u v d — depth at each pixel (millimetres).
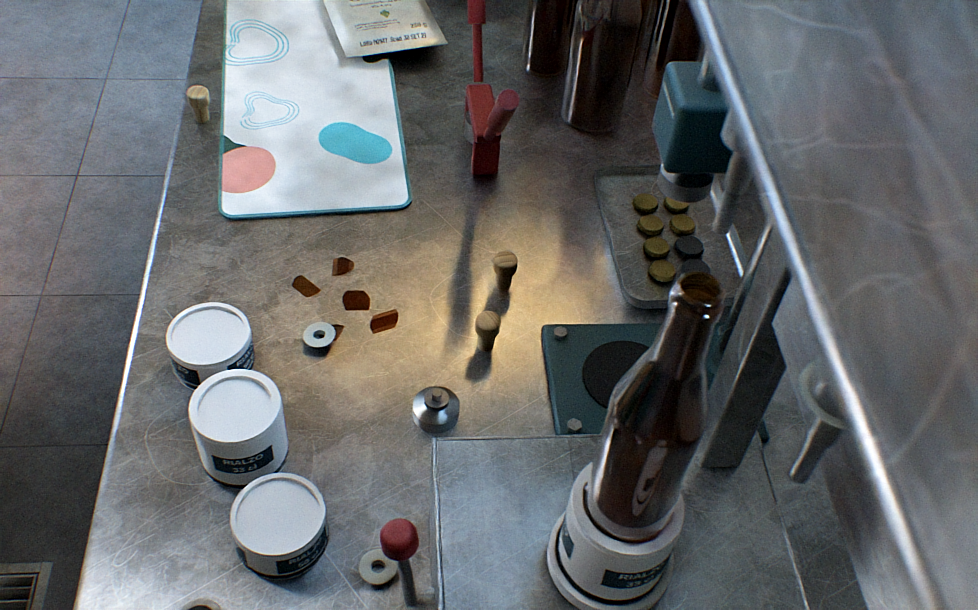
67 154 2513
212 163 1189
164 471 911
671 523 678
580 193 1196
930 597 153
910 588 156
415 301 1066
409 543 692
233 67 1309
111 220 2371
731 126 432
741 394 741
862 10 170
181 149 1202
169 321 1027
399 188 1176
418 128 1257
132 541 863
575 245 1137
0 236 2314
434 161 1217
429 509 892
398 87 1310
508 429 965
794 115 199
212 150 1205
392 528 697
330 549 870
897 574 507
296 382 986
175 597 833
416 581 856
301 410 964
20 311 2172
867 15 168
